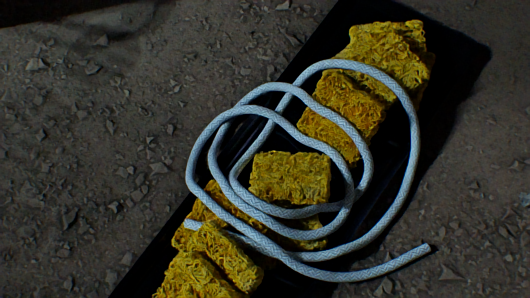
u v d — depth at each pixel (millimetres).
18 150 1131
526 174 1078
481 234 1047
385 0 1178
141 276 1036
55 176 1112
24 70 1184
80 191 1100
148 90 1160
